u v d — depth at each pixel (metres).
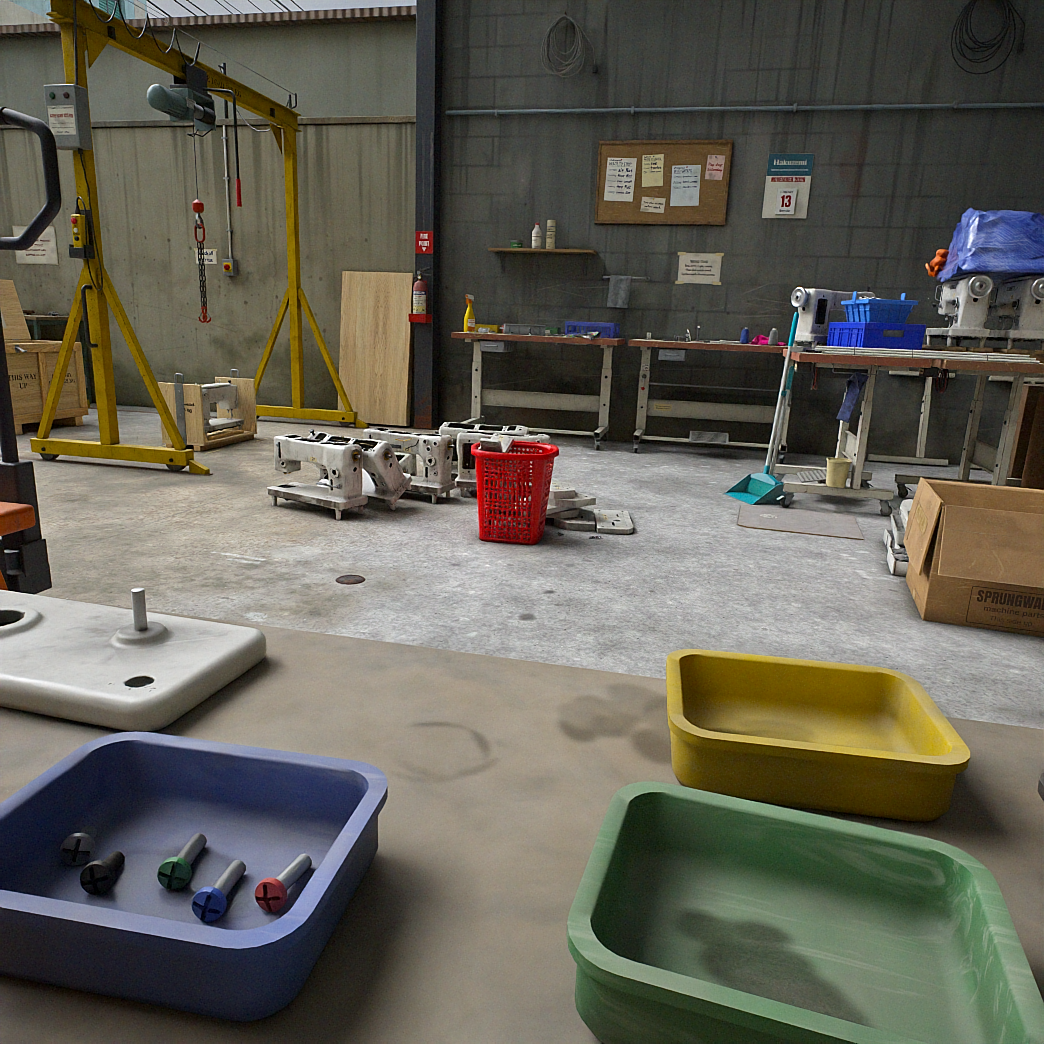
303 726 0.331
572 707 0.357
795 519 3.740
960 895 0.218
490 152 5.847
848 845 0.231
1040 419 4.103
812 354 3.677
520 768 0.306
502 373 6.218
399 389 6.300
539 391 6.185
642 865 0.246
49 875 0.233
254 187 6.322
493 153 5.843
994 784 0.309
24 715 0.331
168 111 4.524
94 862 0.226
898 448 5.686
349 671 0.384
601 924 0.209
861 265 5.462
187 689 0.333
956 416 5.550
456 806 0.281
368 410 6.379
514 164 5.828
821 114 5.303
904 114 5.195
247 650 0.373
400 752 0.314
